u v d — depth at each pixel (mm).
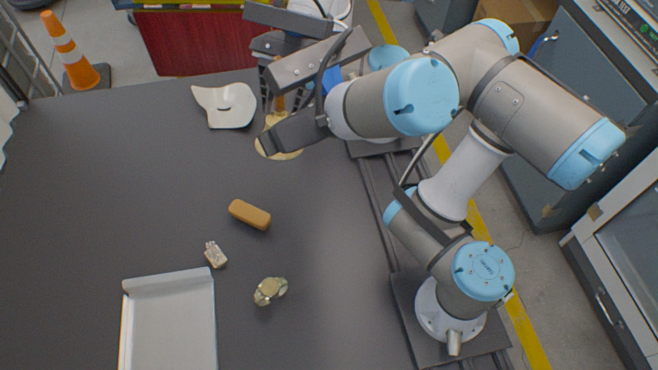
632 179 1350
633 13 1211
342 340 770
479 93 364
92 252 861
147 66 2473
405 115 324
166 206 924
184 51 1583
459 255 616
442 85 333
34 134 1036
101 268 842
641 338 1413
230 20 1469
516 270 1784
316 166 989
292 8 597
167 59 1616
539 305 1700
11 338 763
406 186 702
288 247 873
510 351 1600
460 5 2208
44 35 2633
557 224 1815
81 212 914
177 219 907
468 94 371
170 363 743
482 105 365
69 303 802
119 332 773
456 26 2322
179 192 945
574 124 321
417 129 330
